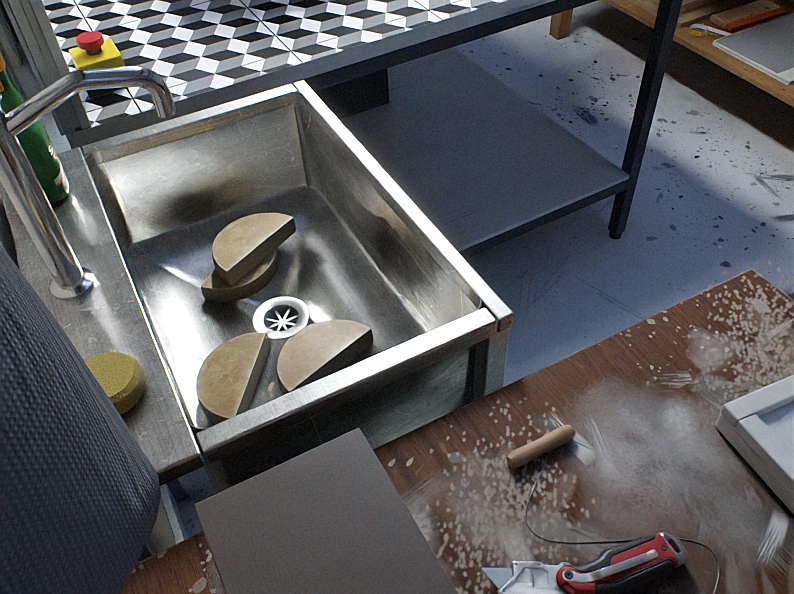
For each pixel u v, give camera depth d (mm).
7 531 148
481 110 2129
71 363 182
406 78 2276
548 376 731
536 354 1777
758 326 766
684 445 670
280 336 942
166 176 1036
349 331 907
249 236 996
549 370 736
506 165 1937
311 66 1198
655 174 2257
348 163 975
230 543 443
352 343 894
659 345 753
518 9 1342
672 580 584
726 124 2430
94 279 777
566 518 624
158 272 1038
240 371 867
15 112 632
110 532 185
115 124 1091
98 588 180
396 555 433
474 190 1867
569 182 1874
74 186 904
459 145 2010
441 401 804
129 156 989
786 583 579
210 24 1296
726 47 2260
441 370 763
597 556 600
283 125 1075
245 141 1062
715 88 2589
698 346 750
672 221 2100
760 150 2321
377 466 476
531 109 2122
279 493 465
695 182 2221
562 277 1959
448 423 697
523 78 2692
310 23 1282
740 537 607
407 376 739
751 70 2184
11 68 2016
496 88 2212
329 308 975
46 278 788
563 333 1821
